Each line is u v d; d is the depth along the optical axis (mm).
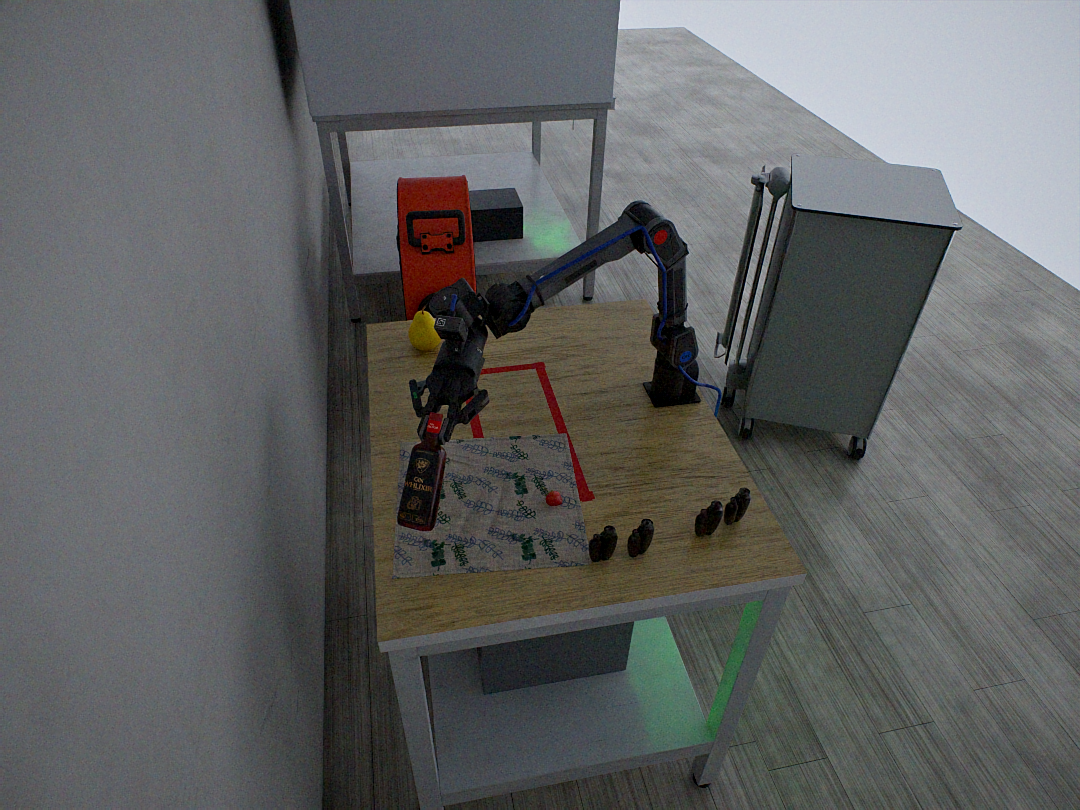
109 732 660
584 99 2730
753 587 1169
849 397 2418
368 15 2411
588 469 1348
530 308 1222
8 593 530
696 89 5807
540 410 1475
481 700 1596
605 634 1545
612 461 1365
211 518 1060
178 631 868
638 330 1705
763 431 2653
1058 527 2324
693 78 6038
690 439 1416
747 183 4386
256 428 1440
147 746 739
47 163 677
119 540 733
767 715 1826
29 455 582
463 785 1458
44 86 690
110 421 747
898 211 2052
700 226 3929
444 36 2498
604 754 1510
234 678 1076
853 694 1874
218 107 1455
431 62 2541
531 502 1280
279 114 2381
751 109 5452
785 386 2455
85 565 654
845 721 1818
